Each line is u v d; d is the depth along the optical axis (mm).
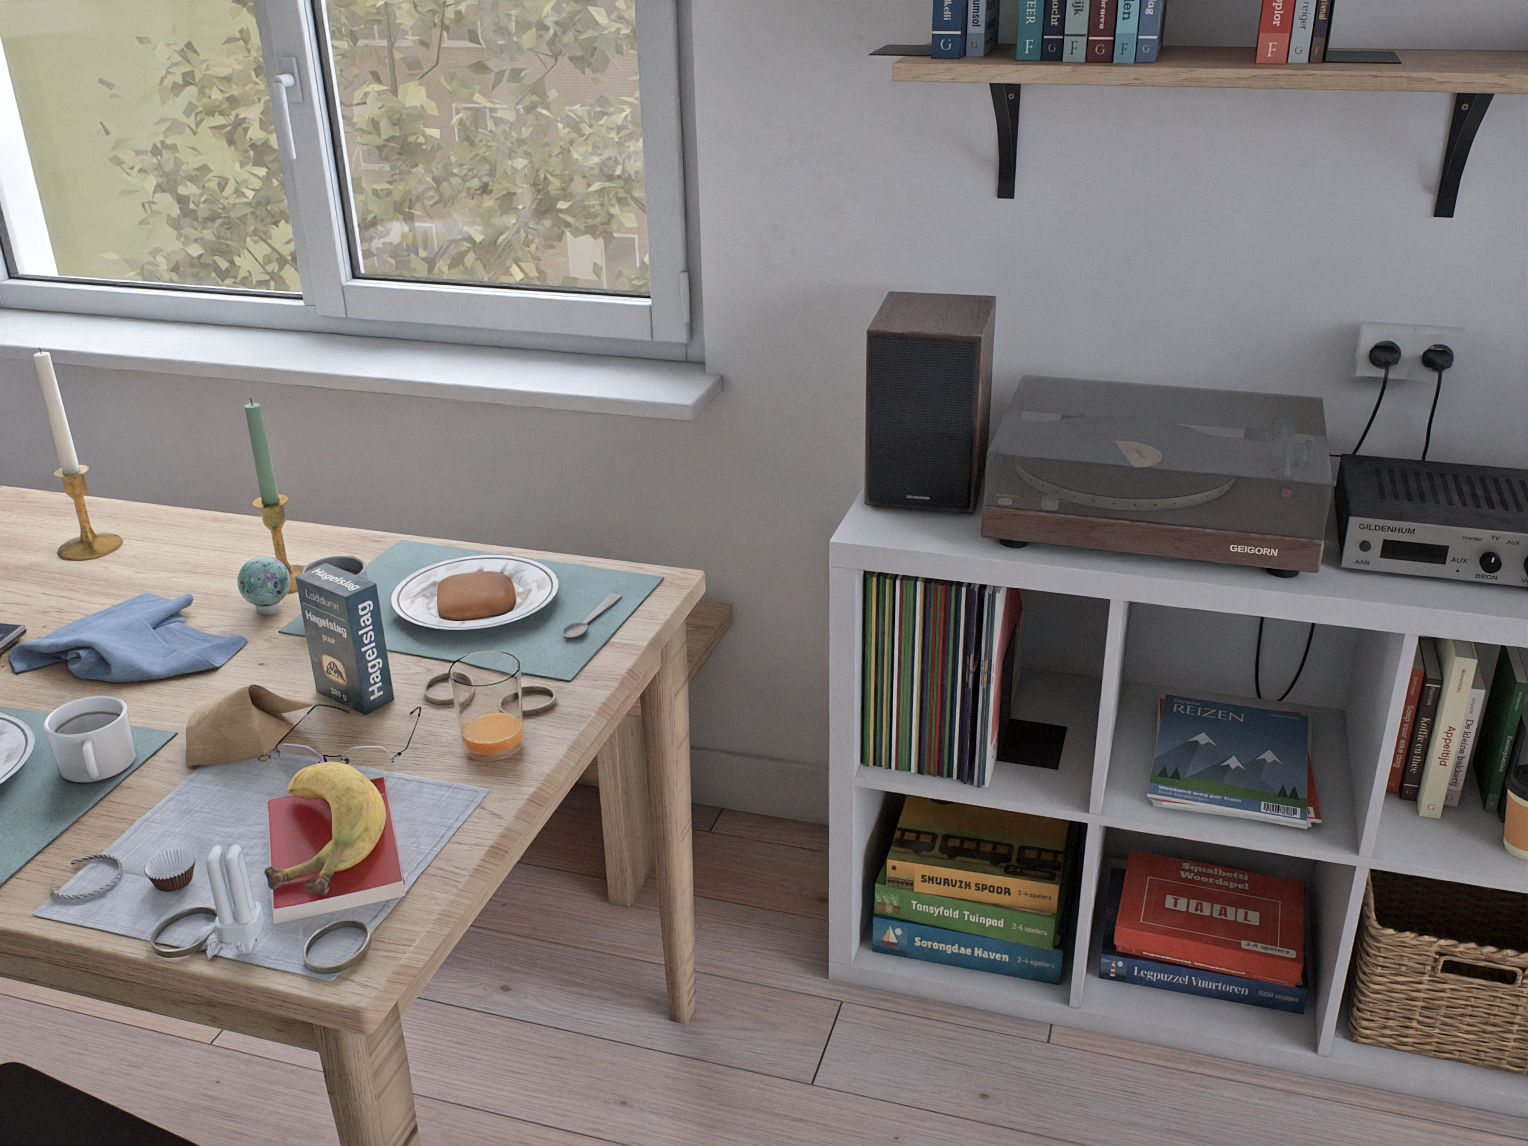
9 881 1336
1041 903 2145
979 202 2070
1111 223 2028
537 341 2438
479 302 2414
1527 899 2214
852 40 2024
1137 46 1743
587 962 2317
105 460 2788
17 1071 1519
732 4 2052
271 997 1204
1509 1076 2015
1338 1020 2118
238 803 1439
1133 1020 2126
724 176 2167
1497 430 1994
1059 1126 1999
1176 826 1964
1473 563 1755
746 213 2182
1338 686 2230
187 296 2618
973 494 1974
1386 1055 2054
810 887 2476
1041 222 2056
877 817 2307
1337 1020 2118
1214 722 2151
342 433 2590
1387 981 2010
